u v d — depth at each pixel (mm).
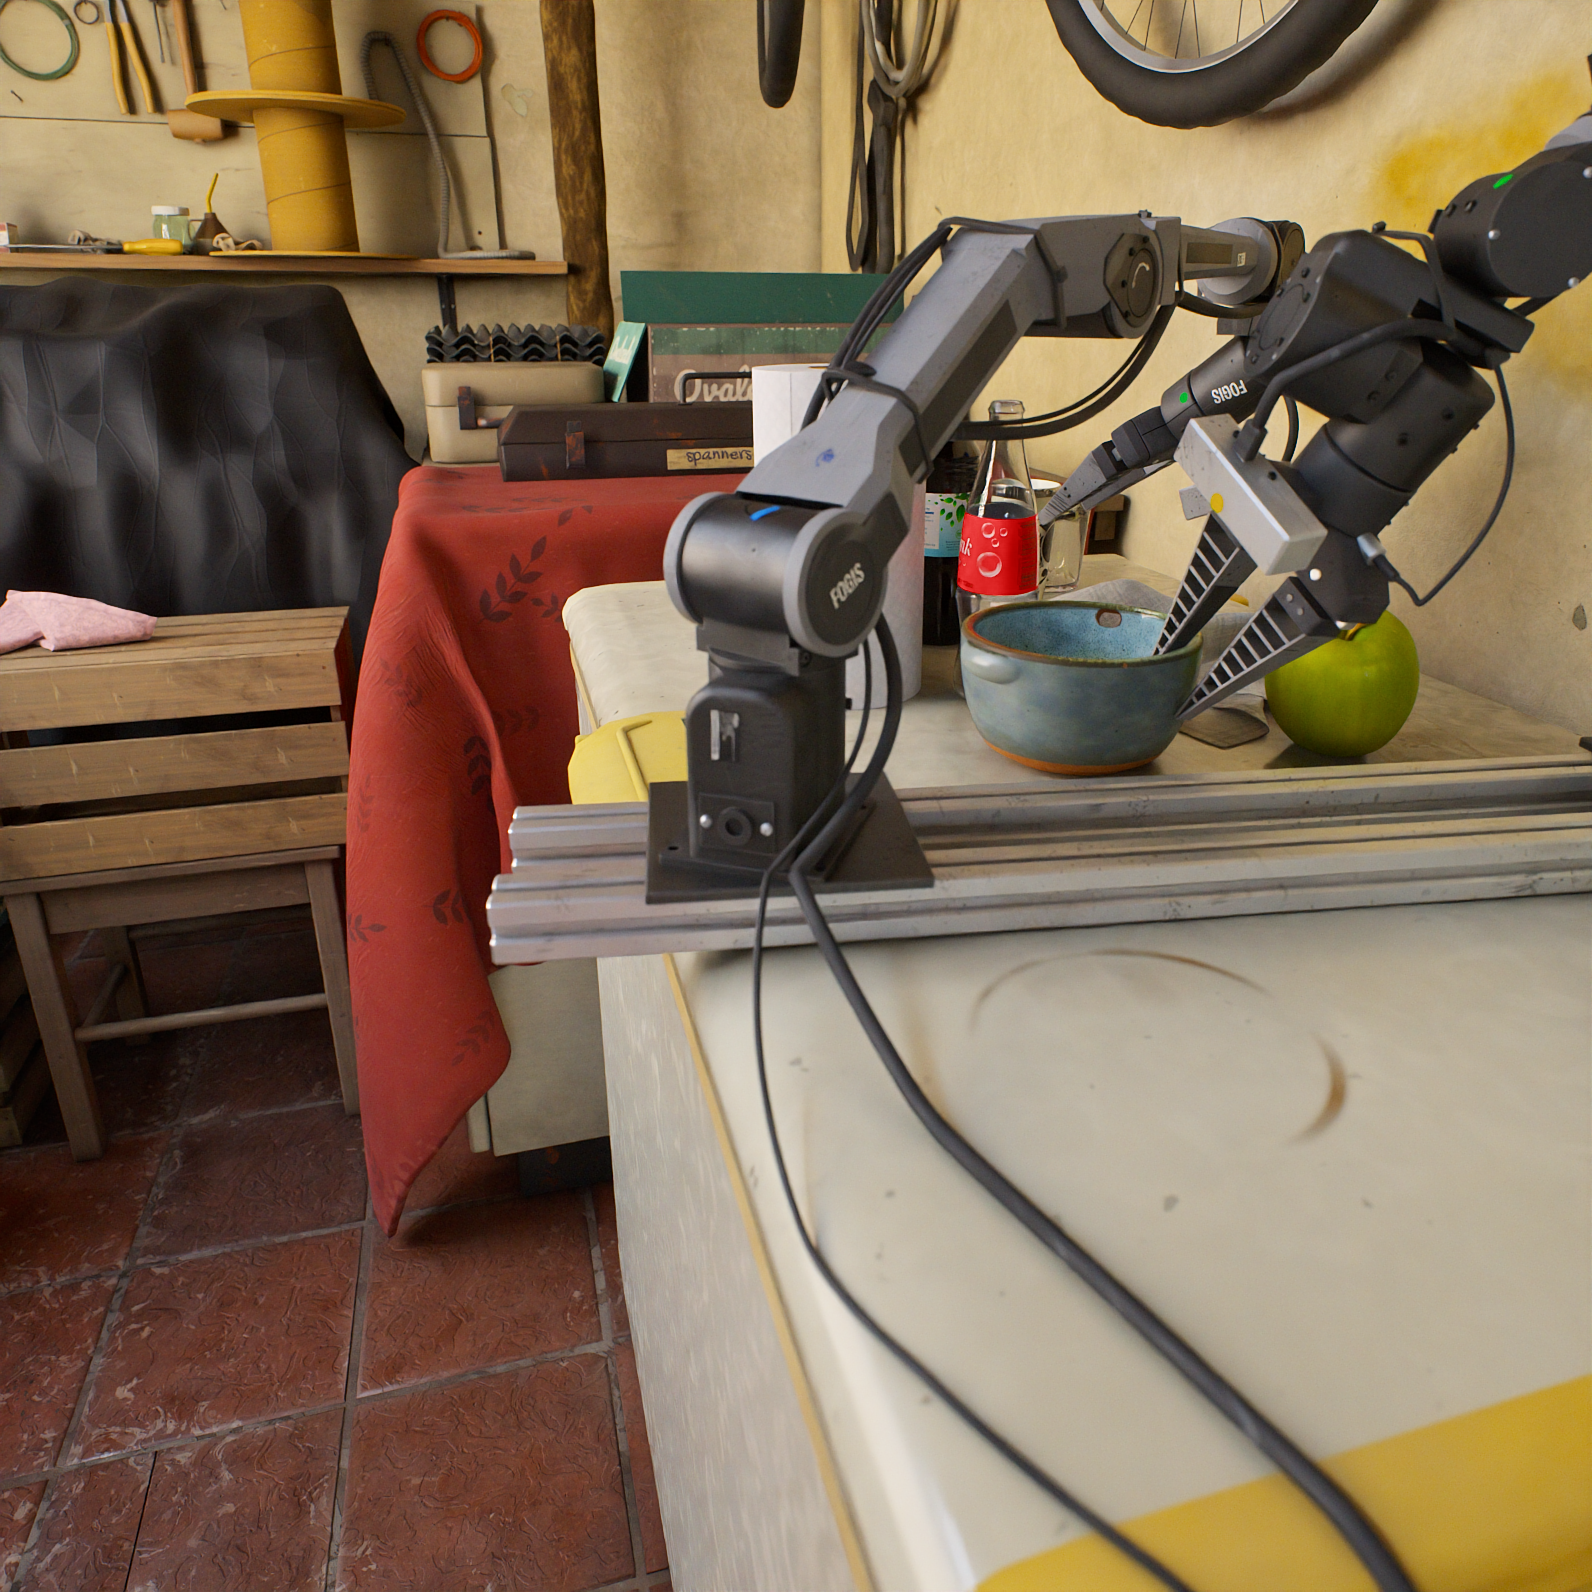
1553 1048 460
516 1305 1477
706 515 523
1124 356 1547
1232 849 567
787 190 2655
